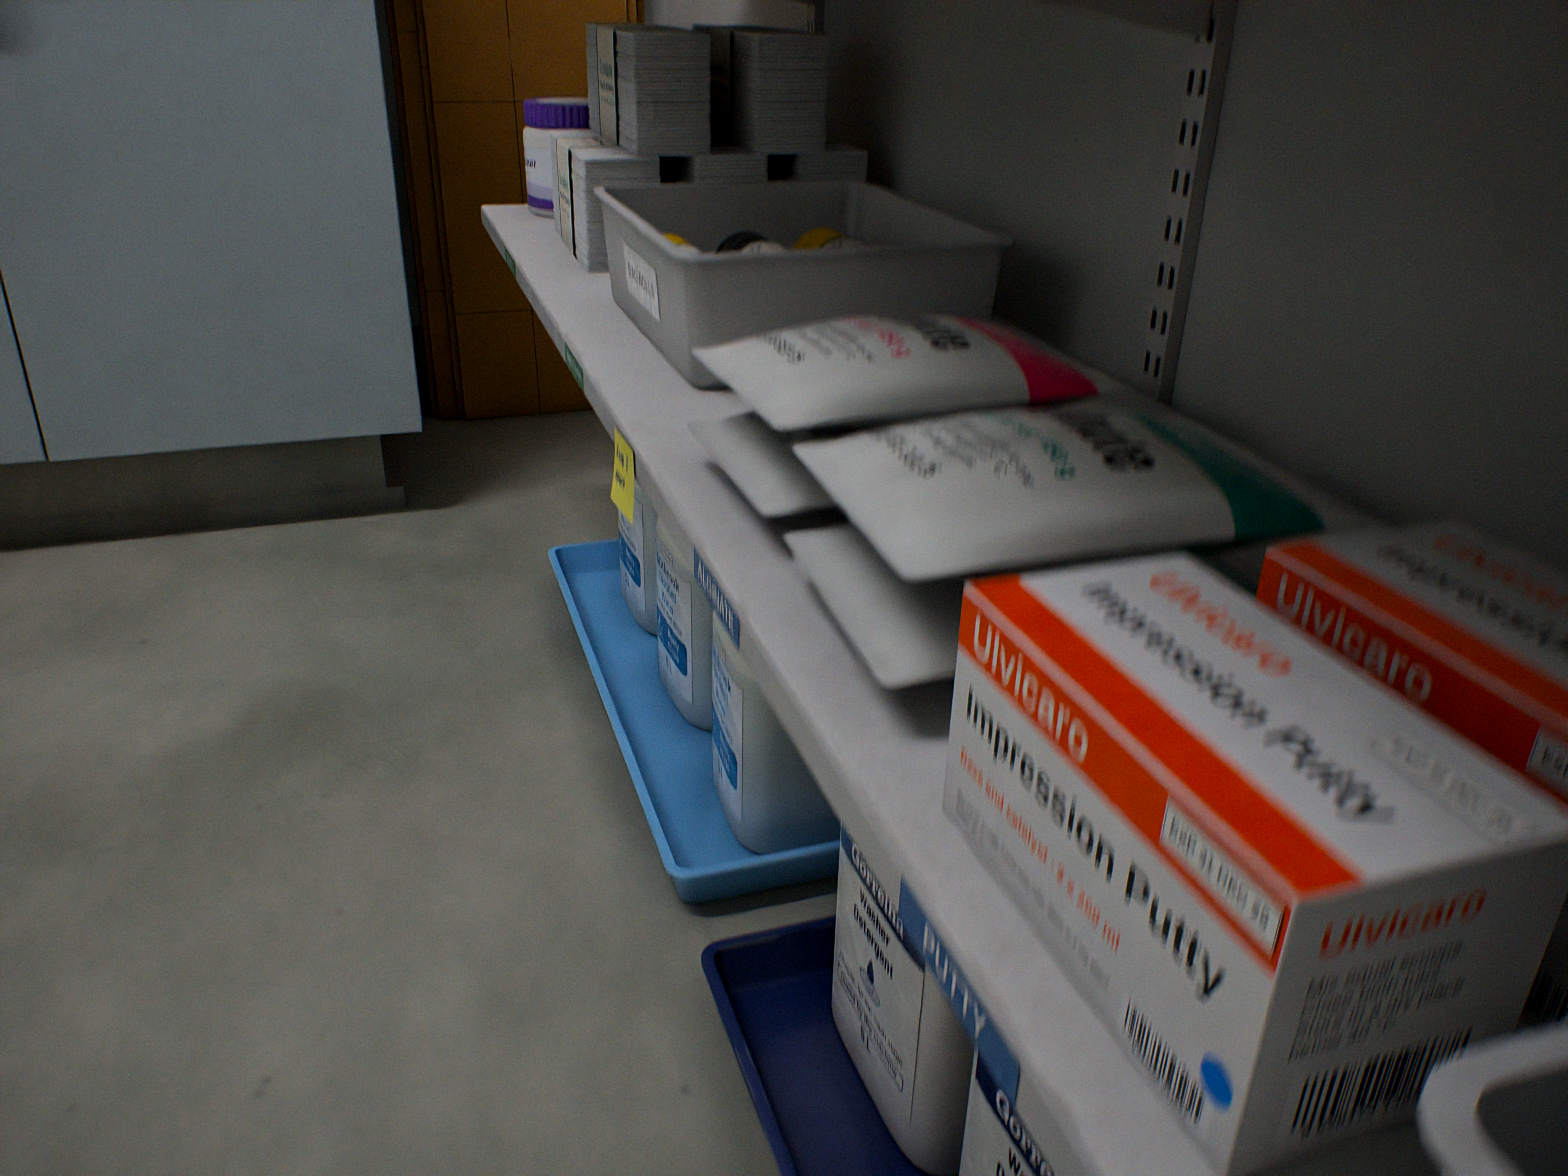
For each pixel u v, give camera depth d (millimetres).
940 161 1216
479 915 1047
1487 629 390
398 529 1759
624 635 1485
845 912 877
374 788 1205
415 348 2245
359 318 1641
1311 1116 312
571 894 1074
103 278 1526
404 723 1309
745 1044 870
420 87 2014
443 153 2040
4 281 1494
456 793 1201
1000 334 711
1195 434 574
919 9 1220
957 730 429
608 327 1049
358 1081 889
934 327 694
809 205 1159
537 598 1576
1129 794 331
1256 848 289
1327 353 753
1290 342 782
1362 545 447
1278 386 798
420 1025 937
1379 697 351
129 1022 933
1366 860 286
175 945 1007
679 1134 855
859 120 1396
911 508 502
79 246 1503
